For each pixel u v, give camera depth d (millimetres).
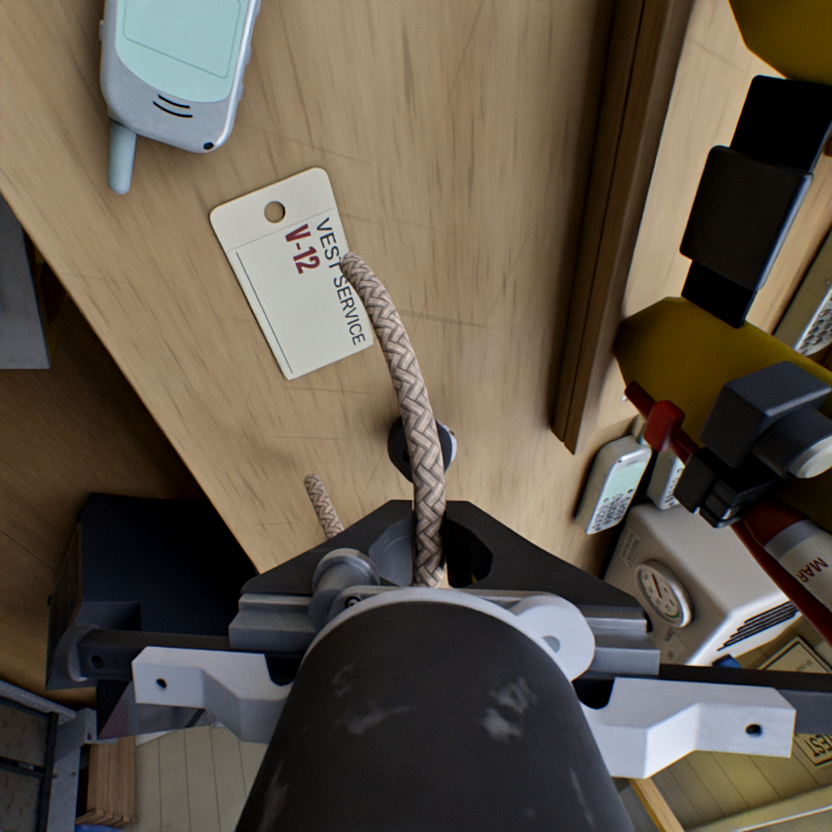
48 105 188
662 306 306
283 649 113
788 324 428
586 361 345
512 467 454
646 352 330
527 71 234
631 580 617
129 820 2213
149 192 217
